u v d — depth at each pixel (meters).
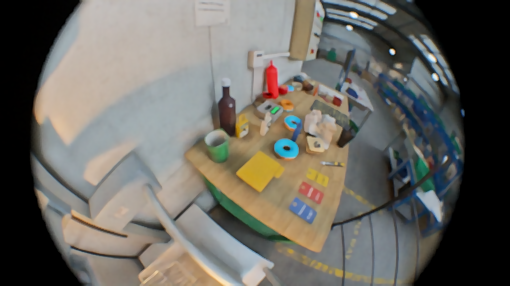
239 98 0.626
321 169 0.453
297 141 0.550
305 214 0.336
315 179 0.421
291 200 0.372
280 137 0.562
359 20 4.719
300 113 0.705
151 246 0.437
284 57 0.787
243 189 0.397
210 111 0.504
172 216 0.593
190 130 0.462
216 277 0.135
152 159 0.359
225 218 1.051
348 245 0.757
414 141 0.767
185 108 0.392
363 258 0.572
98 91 0.125
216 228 0.596
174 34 0.215
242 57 0.477
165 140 0.379
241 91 0.608
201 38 0.285
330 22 8.344
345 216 1.002
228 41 0.369
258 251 0.847
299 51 0.743
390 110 3.749
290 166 0.461
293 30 0.650
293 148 0.478
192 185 0.644
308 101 0.822
